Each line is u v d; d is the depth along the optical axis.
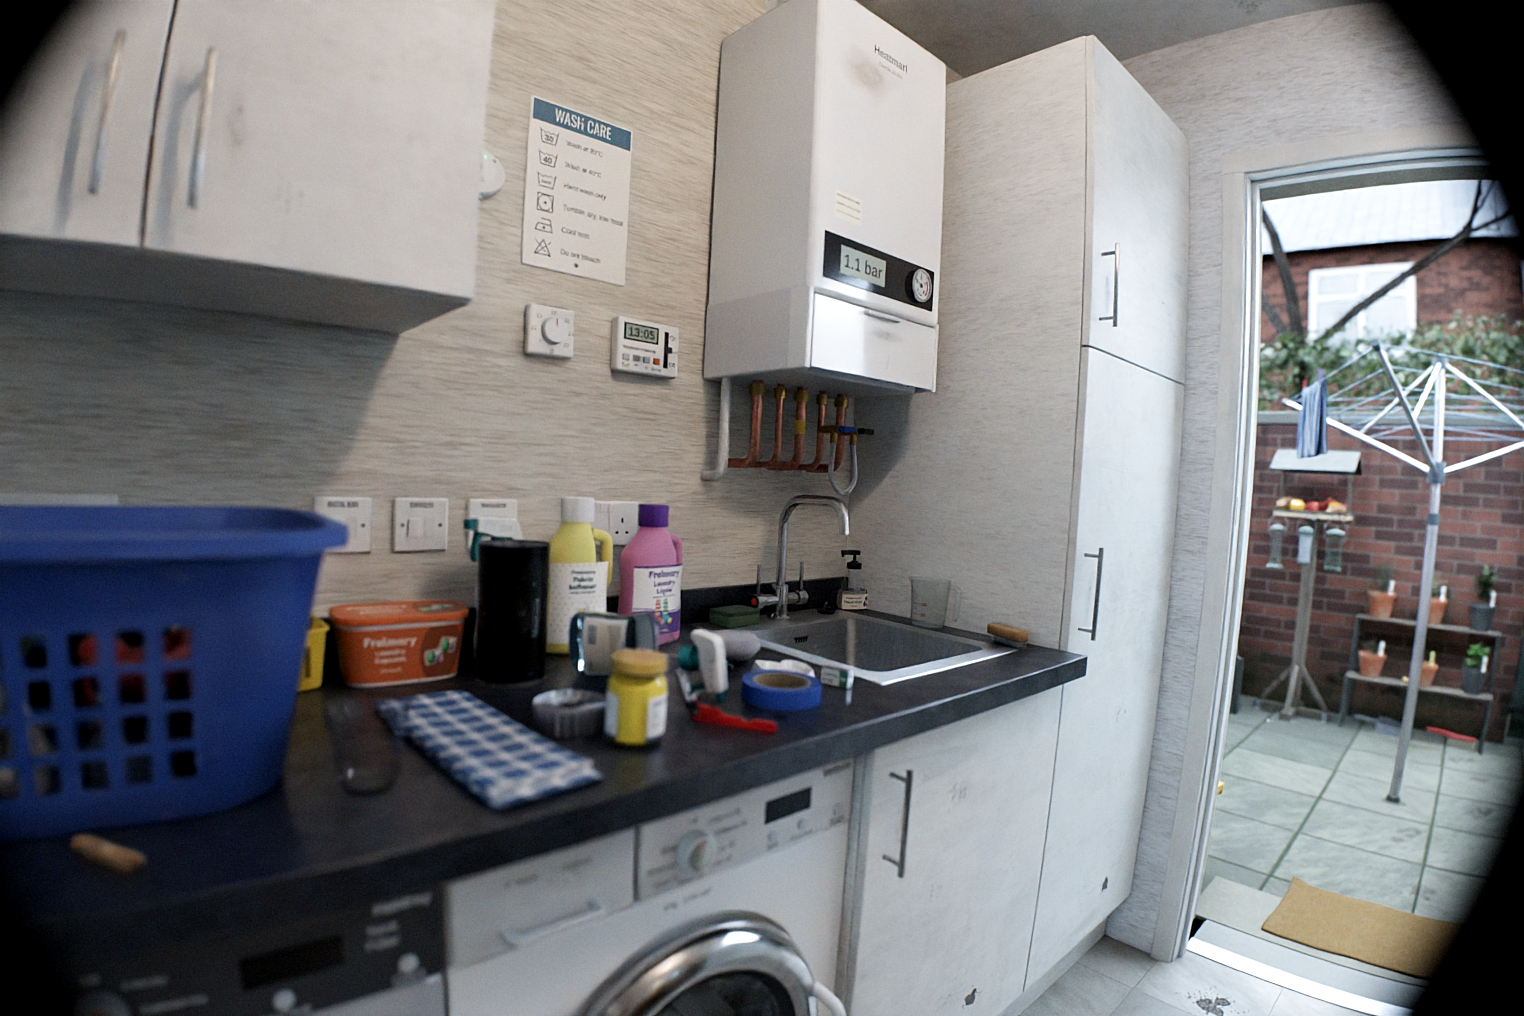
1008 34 1.798
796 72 1.290
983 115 1.535
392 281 0.811
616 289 1.361
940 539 1.635
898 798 1.077
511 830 0.624
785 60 1.311
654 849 0.822
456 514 1.199
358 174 0.774
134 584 0.511
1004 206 1.506
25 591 0.462
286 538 0.567
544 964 0.743
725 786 0.785
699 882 0.877
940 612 1.635
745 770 0.803
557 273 1.281
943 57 1.941
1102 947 1.843
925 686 1.124
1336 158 1.476
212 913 0.472
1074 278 1.394
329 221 0.760
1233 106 1.644
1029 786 1.360
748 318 1.393
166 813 0.556
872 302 1.382
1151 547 1.678
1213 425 1.722
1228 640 1.732
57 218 0.594
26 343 0.802
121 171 0.626
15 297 0.787
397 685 0.991
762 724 0.890
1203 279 1.728
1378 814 2.573
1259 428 4.304
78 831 0.512
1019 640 1.409
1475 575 3.405
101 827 0.523
